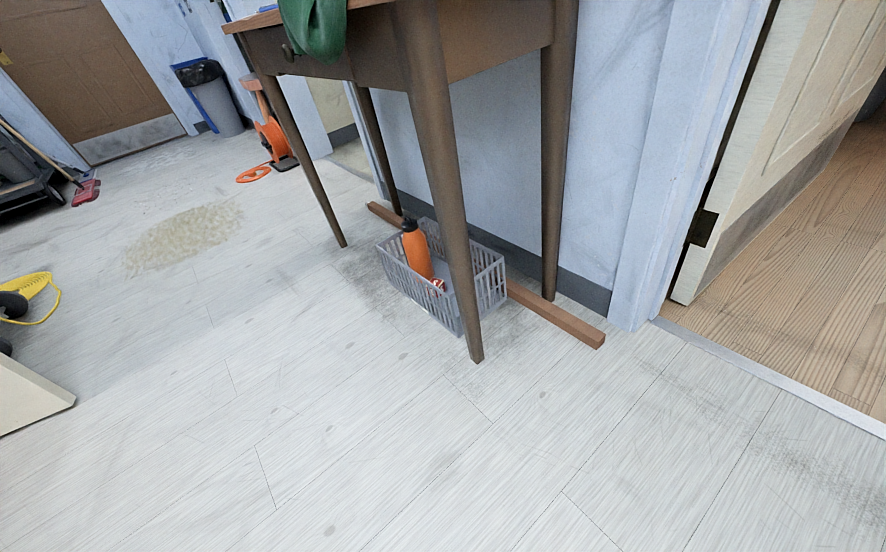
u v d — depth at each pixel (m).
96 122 3.163
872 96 1.357
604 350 0.846
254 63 0.967
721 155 1.264
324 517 0.680
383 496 0.689
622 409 0.733
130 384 1.050
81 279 1.622
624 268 0.772
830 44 0.597
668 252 0.742
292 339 1.069
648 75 0.550
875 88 1.337
